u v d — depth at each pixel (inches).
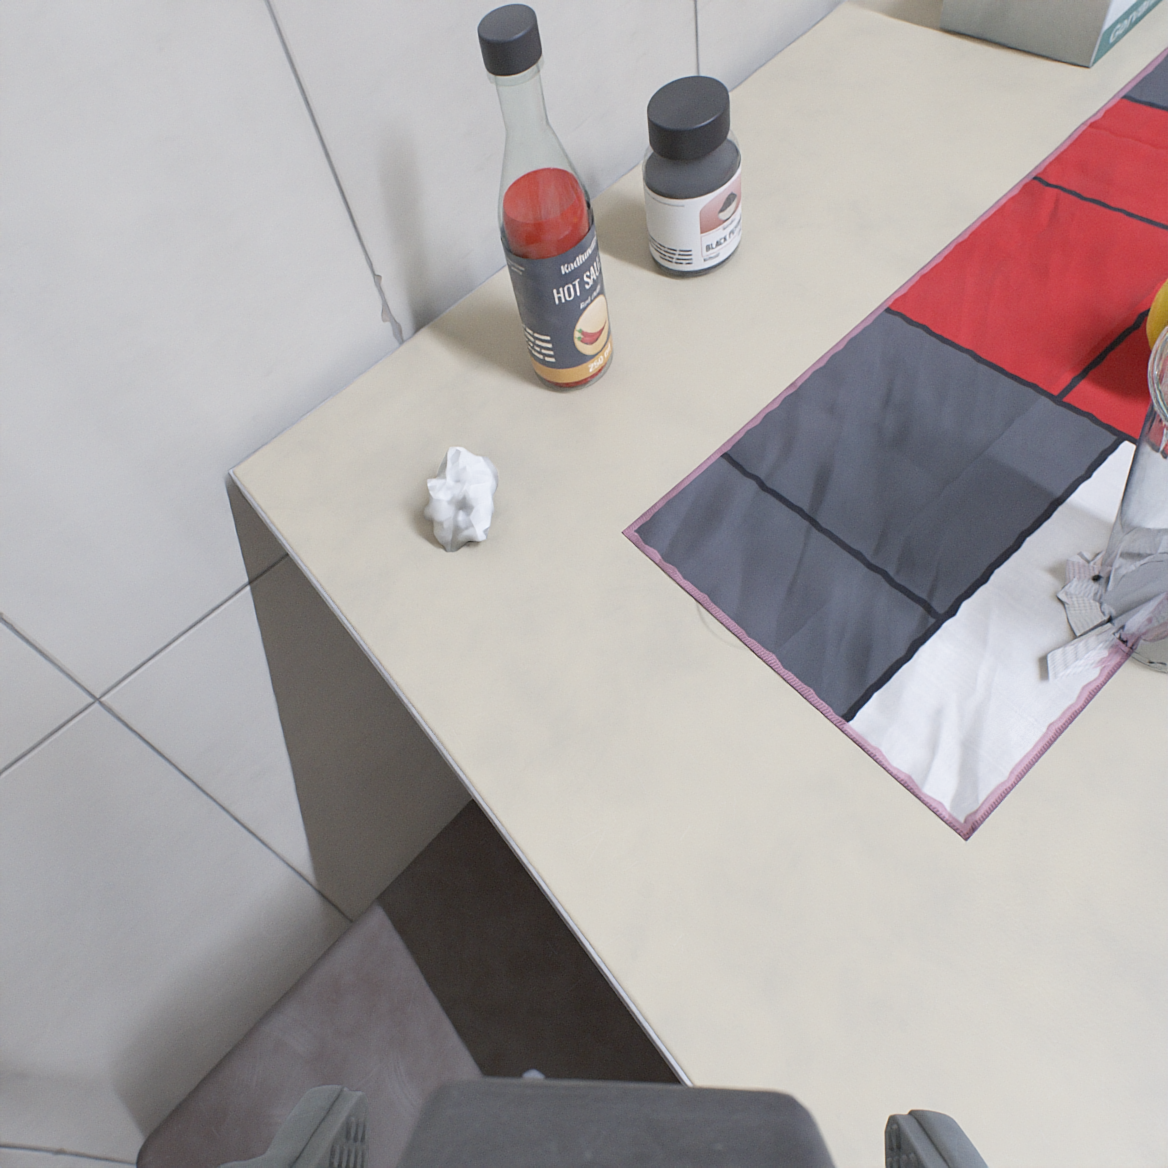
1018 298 21.21
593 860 16.08
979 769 15.70
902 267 22.51
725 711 17.12
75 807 26.60
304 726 31.23
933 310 21.52
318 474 22.51
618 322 23.44
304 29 19.56
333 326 23.66
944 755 15.93
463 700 18.31
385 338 24.91
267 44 19.24
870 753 16.17
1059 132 23.95
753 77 27.97
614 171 27.26
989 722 16.10
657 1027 14.52
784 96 27.16
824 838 15.57
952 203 23.36
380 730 34.22
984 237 22.45
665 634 18.25
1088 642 16.21
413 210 23.44
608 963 15.15
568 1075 24.69
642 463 20.78
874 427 20.02
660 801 16.42
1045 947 14.17
